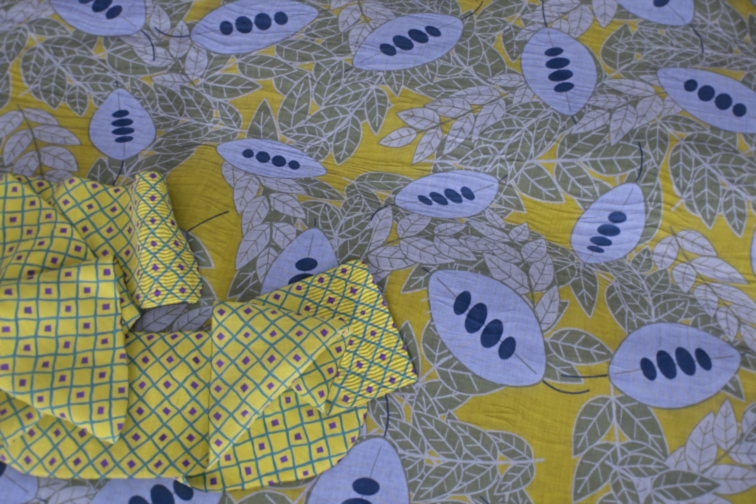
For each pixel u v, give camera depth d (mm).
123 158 474
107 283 418
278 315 411
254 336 404
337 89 489
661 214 462
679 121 484
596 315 439
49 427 396
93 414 386
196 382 407
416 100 488
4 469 400
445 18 525
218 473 396
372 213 463
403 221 462
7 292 399
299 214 458
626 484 401
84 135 481
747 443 411
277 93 491
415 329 428
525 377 420
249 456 399
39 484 398
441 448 407
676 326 440
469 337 427
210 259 440
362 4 527
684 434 411
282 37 507
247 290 433
